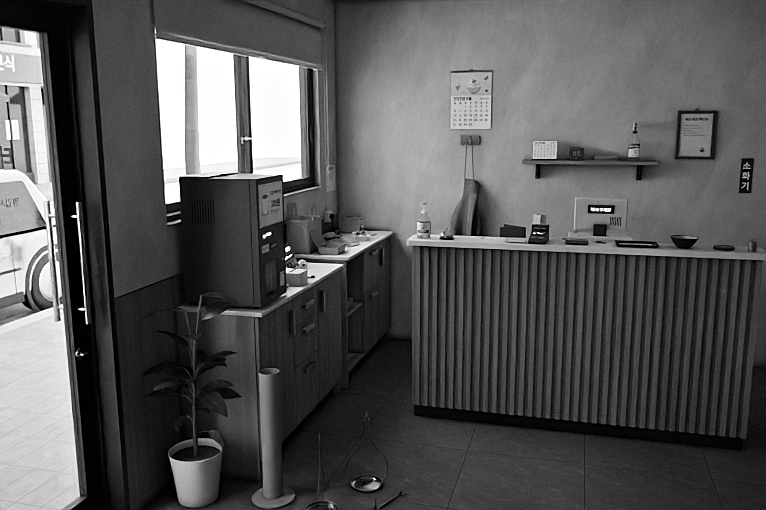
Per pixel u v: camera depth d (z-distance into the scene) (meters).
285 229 3.584
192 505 3.236
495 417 4.113
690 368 3.754
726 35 4.731
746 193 4.867
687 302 3.700
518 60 5.115
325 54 5.259
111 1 2.875
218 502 3.288
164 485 3.411
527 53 5.090
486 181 5.328
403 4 5.264
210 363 3.123
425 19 5.240
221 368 3.428
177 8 3.305
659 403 3.830
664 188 5.002
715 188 4.913
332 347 4.376
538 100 5.126
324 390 4.268
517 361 4.000
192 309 3.414
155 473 3.332
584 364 3.902
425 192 5.469
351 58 5.440
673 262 3.673
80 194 2.872
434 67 5.284
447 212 5.450
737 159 4.845
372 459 3.699
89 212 2.890
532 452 3.767
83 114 2.817
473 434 3.988
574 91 5.049
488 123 5.242
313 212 5.164
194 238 3.394
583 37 4.971
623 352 3.834
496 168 5.292
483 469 3.586
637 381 3.829
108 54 2.871
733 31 4.716
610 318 3.809
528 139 5.193
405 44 5.311
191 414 3.522
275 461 3.248
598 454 3.740
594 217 3.955
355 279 4.946
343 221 5.480
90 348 2.993
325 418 4.214
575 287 3.841
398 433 4.006
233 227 3.328
